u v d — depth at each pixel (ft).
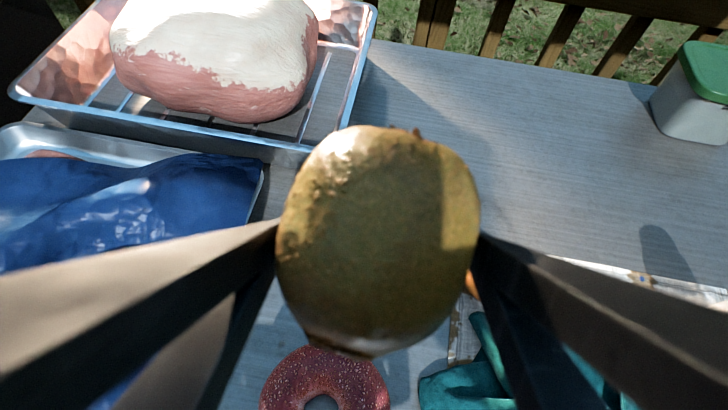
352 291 0.243
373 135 0.281
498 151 1.491
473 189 0.285
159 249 0.212
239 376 0.996
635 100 1.719
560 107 1.656
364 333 0.251
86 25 1.450
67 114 1.272
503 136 1.537
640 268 1.257
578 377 0.236
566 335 0.199
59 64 1.360
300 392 0.924
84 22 1.441
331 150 0.280
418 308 0.254
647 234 1.332
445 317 0.273
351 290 0.243
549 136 1.556
